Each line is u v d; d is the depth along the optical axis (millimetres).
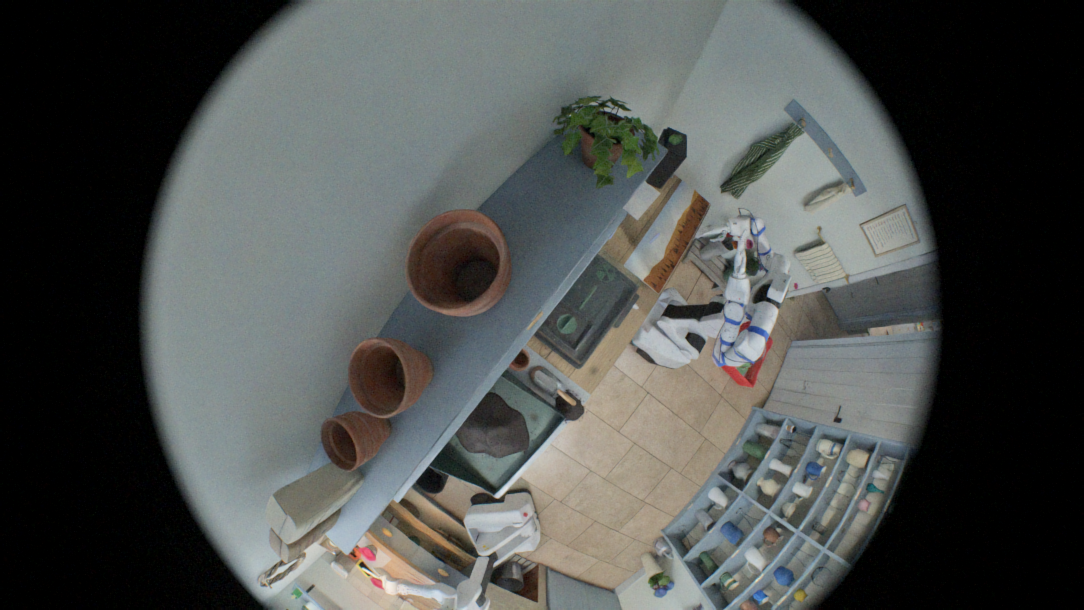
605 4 181
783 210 1108
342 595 607
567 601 1299
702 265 1973
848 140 381
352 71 94
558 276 403
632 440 1944
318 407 321
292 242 154
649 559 1624
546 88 298
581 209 418
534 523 1626
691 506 1735
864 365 886
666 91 782
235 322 120
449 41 132
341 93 103
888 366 618
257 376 168
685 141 972
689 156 1414
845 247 800
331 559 820
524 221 415
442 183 301
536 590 1374
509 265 285
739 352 768
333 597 541
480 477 1091
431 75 155
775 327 2053
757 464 1608
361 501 347
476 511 1558
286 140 91
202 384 86
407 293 401
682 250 1239
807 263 1136
